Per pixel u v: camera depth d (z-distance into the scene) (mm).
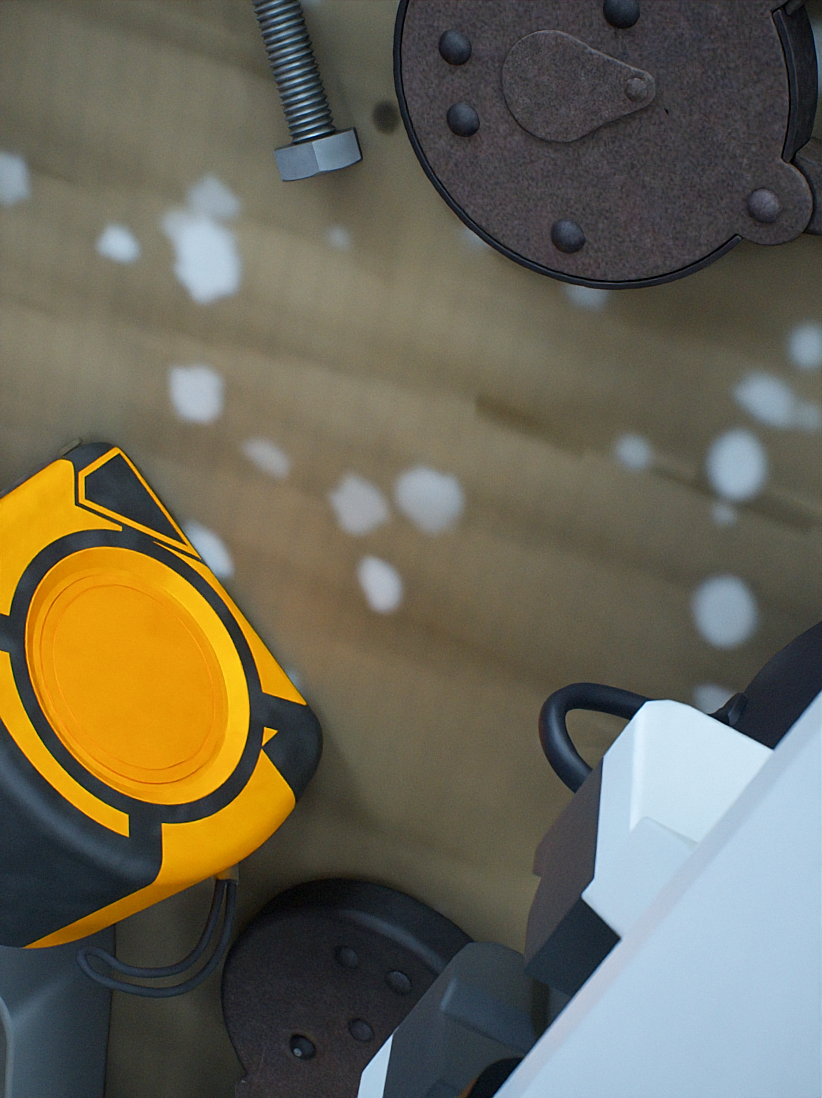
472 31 354
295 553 431
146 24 396
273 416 419
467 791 436
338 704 442
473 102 359
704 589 393
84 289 427
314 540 427
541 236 364
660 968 109
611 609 404
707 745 166
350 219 394
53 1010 477
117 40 400
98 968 490
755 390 372
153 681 420
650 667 405
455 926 449
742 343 370
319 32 381
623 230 357
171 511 440
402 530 417
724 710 354
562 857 165
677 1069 101
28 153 419
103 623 417
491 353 392
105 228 419
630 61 344
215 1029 498
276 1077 475
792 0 331
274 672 439
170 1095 514
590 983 119
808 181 342
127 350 429
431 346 397
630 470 390
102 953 413
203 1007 496
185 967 424
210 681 429
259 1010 469
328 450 417
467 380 397
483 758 431
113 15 398
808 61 338
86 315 429
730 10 334
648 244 356
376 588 425
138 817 402
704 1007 102
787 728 337
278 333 411
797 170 341
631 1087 105
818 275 359
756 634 392
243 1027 473
